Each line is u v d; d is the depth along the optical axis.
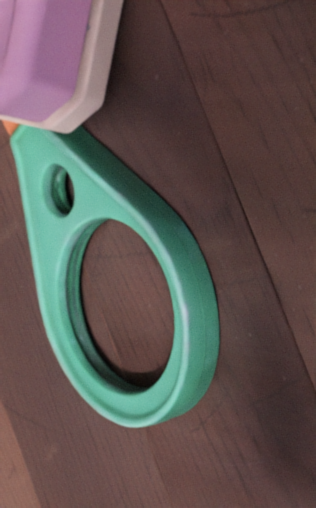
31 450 0.339
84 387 0.297
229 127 0.260
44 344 0.325
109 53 0.275
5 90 0.254
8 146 0.320
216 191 0.267
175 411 0.276
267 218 0.257
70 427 0.323
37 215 0.299
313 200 0.247
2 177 0.325
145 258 0.288
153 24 0.272
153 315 0.290
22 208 0.321
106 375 0.299
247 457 0.275
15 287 0.330
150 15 0.272
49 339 0.302
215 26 0.258
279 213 0.254
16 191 0.321
